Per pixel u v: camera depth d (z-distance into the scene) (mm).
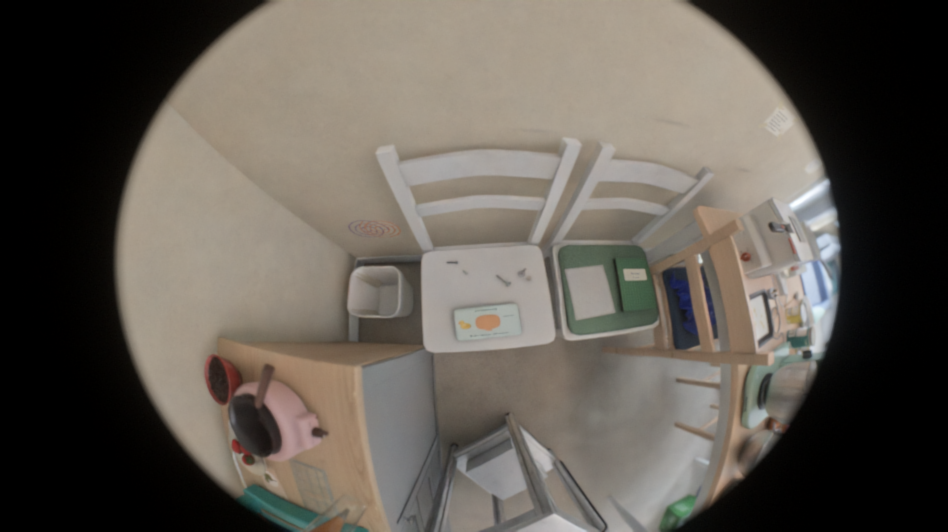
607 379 950
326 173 478
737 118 224
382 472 263
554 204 554
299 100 255
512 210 736
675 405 835
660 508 456
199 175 247
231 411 166
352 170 486
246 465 162
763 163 312
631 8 106
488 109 350
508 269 721
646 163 419
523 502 657
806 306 299
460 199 553
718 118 251
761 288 372
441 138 421
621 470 697
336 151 412
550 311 667
